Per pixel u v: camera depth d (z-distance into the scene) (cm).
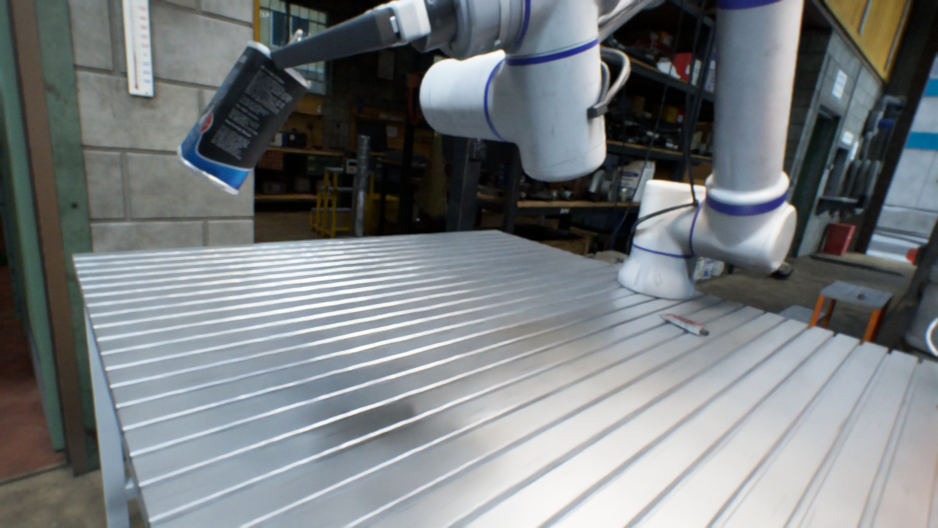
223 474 43.4
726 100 88.7
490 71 53.6
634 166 345.2
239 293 87.5
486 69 54.3
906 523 47.8
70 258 127.4
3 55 119.6
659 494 47.8
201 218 147.1
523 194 264.4
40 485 138.2
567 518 43.1
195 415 51.2
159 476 42.2
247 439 48.4
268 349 67.7
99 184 127.5
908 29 777.2
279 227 502.8
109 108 124.5
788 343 99.4
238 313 78.7
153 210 137.6
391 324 81.8
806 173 686.5
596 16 46.4
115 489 112.2
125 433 47.2
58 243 124.8
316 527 38.9
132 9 121.5
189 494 40.7
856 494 51.4
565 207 285.2
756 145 90.4
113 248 133.6
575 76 46.5
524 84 48.1
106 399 105.7
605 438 56.1
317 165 592.2
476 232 175.0
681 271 117.9
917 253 243.2
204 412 51.9
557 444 53.8
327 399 58.1
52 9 112.2
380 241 142.3
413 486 44.7
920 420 70.2
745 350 89.8
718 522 46.5
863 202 766.5
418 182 319.8
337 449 48.8
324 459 48.0
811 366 85.8
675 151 389.6
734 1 78.2
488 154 538.1
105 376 58.7
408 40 36.0
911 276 674.7
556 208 279.4
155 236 139.7
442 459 49.0
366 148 169.2
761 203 96.4
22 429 159.9
